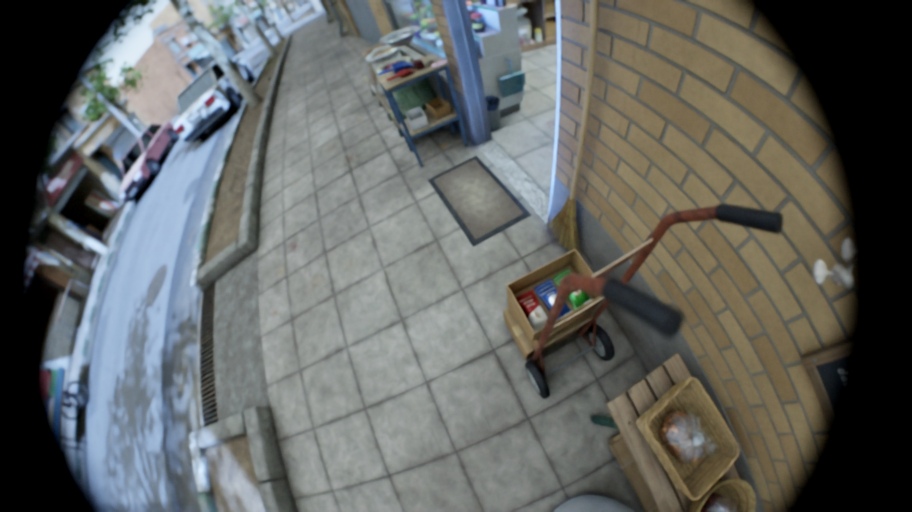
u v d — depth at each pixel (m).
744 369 0.523
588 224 1.172
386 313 1.673
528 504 1.047
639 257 0.601
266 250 2.258
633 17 0.393
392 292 1.724
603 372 1.224
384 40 1.333
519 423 1.236
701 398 0.634
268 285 2.062
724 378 0.619
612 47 0.516
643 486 0.876
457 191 1.934
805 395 0.297
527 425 1.219
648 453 0.689
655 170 0.638
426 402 1.390
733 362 0.568
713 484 0.506
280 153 3.049
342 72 3.877
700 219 0.367
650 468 0.664
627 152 0.712
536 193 1.770
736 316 0.524
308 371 1.638
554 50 2.649
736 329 0.533
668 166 0.583
